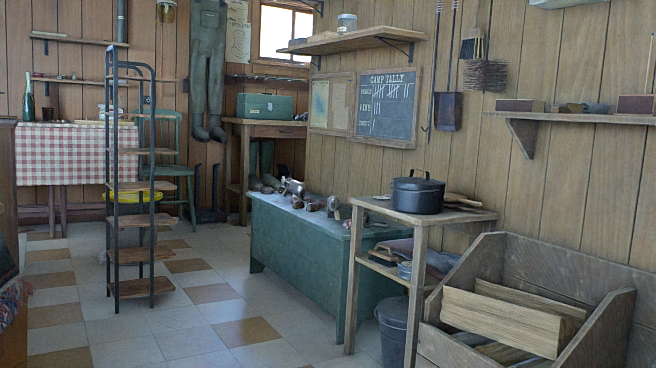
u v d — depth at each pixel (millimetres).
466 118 1741
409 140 1995
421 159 1951
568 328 1155
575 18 1377
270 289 2460
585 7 1351
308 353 1827
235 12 3955
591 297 1329
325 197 2612
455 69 1780
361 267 1908
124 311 2102
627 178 1264
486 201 1670
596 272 1315
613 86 1290
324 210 2258
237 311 2171
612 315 1180
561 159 1426
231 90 4035
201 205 4046
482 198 1685
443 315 1433
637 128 1240
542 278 1460
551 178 1455
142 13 3605
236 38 3988
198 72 3685
